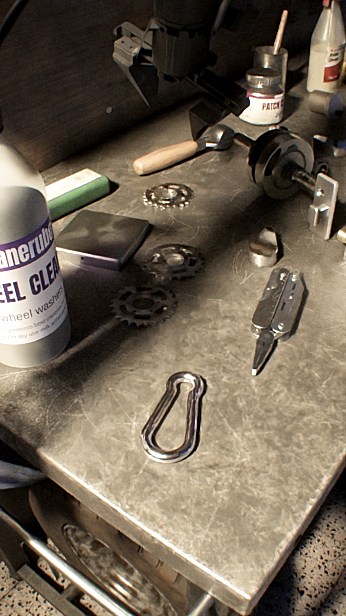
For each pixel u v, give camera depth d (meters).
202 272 0.632
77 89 0.820
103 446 0.455
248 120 0.950
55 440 0.460
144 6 0.855
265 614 1.126
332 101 0.950
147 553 0.768
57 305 0.502
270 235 0.654
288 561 1.221
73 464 0.442
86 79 0.826
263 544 0.385
